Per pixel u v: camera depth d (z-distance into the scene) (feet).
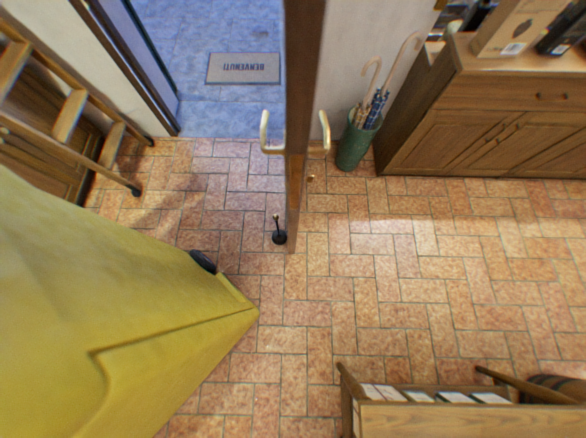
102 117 5.205
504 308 4.462
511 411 2.078
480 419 2.058
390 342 4.255
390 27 3.333
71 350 0.751
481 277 4.658
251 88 6.365
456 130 3.770
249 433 3.793
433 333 4.308
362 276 4.662
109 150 4.521
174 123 5.553
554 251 4.845
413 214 5.122
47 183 4.261
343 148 4.717
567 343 4.260
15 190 1.355
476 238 4.935
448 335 4.298
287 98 0.972
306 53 0.791
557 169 4.863
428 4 3.061
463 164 4.716
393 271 4.691
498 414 2.071
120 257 1.715
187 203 5.185
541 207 5.184
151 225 5.005
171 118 5.407
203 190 5.296
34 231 1.184
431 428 2.035
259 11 7.502
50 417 0.580
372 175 5.448
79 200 5.063
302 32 0.727
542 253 4.829
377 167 5.359
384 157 4.964
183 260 3.420
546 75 2.765
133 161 5.552
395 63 3.185
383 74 4.043
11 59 3.143
